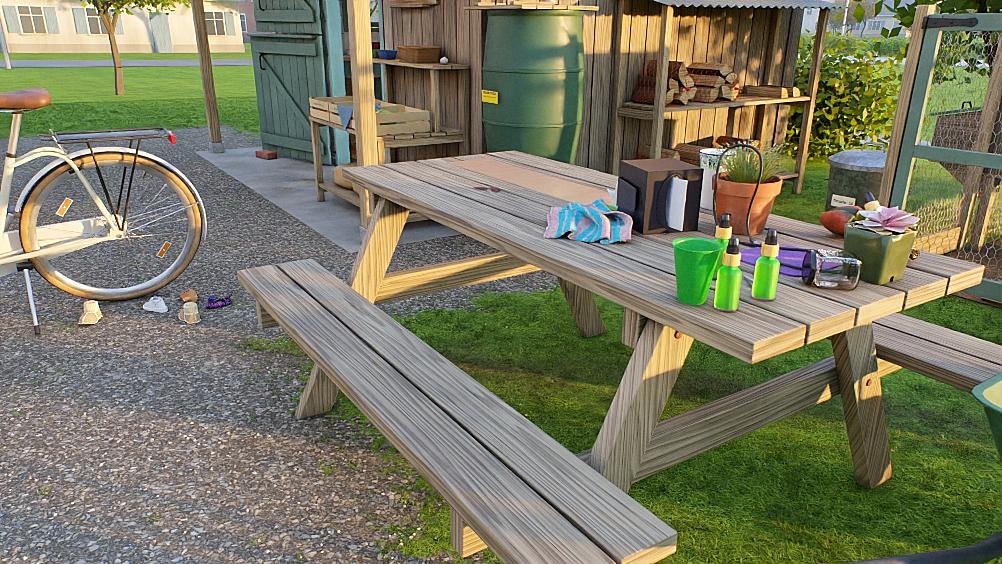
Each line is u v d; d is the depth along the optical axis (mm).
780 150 5960
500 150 4012
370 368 1697
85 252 4019
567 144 3999
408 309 3244
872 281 1386
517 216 1869
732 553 1774
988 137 3957
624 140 5005
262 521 1873
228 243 4207
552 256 1538
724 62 5326
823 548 1797
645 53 4885
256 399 2473
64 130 8327
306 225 4595
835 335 1740
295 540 1805
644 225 1693
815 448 2217
